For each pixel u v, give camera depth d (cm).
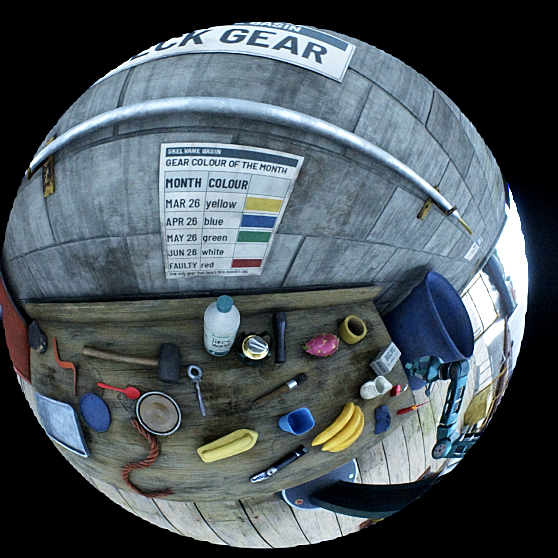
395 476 84.8
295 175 38.1
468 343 66.8
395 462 97.9
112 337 49.9
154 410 37.6
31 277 29.8
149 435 35.0
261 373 57.1
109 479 17.6
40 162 8.5
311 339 62.8
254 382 54.9
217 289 62.7
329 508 46.3
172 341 56.0
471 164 33.4
